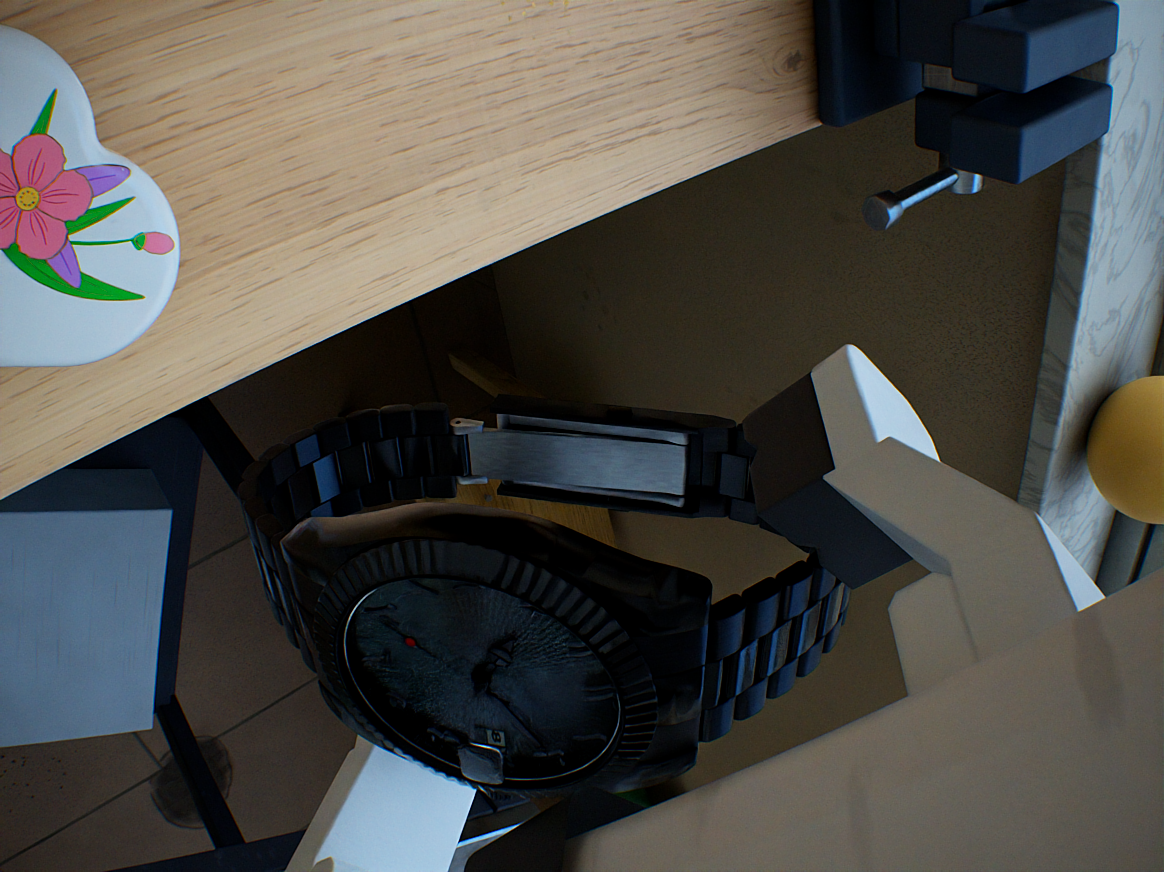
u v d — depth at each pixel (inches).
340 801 4.46
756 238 32.20
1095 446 21.81
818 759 2.22
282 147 9.77
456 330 55.04
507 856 2.80
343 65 9.81
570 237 42.72
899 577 34.35
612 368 45.36
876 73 14.86
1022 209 22.76
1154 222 20.43
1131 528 28.17
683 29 12.61
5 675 32.14
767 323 33.95
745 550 43.02
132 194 7.45
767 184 30.41
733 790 2.36
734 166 31.31
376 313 11.45
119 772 51.50
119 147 8.64
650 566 3.54
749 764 54.45
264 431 49.47
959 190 15.21
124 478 35.55
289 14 9.18
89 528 32.44
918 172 25.04
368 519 3.71
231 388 47.19
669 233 36.29
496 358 56.28
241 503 4.41
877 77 14.91
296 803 62.11
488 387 52.37
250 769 58.18
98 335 7.74
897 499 2.91
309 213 10.31
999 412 26.66
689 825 2.38
